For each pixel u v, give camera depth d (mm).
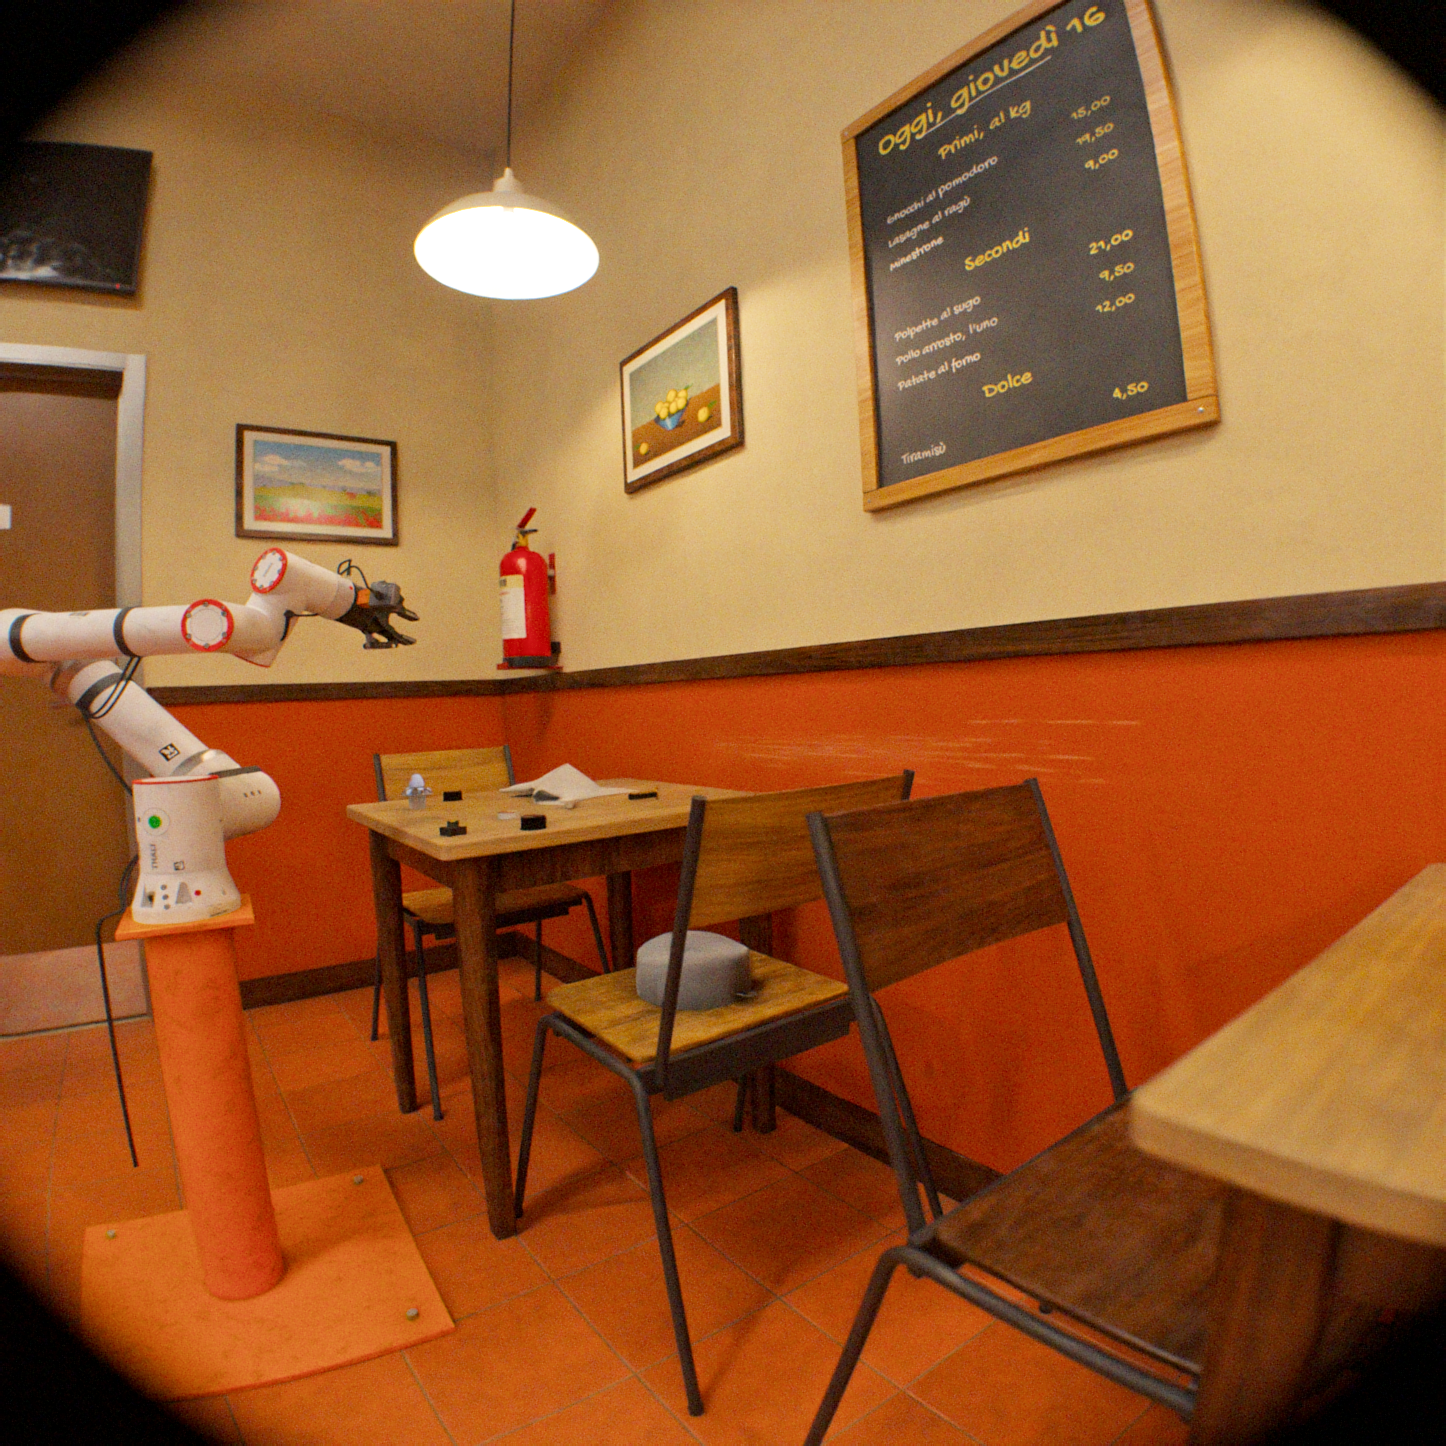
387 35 2197
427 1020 1784
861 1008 753
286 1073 1952
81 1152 1501
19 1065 1892
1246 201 938
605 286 2232
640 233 2077
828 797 1077
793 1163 1537
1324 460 904
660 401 1993
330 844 2567
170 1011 1082
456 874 1295
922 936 839
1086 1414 876
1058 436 1170
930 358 1346
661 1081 1059
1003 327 1230
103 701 1222
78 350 2116
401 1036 1755
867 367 1447
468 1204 1411
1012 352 1221
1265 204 920
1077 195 1110
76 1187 1366
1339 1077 381
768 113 1651
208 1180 1088
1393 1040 414
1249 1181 335
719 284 1816
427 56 2317
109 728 1227
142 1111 1710
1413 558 837
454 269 1735
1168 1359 504
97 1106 1714
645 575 2124
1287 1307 349
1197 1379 486
